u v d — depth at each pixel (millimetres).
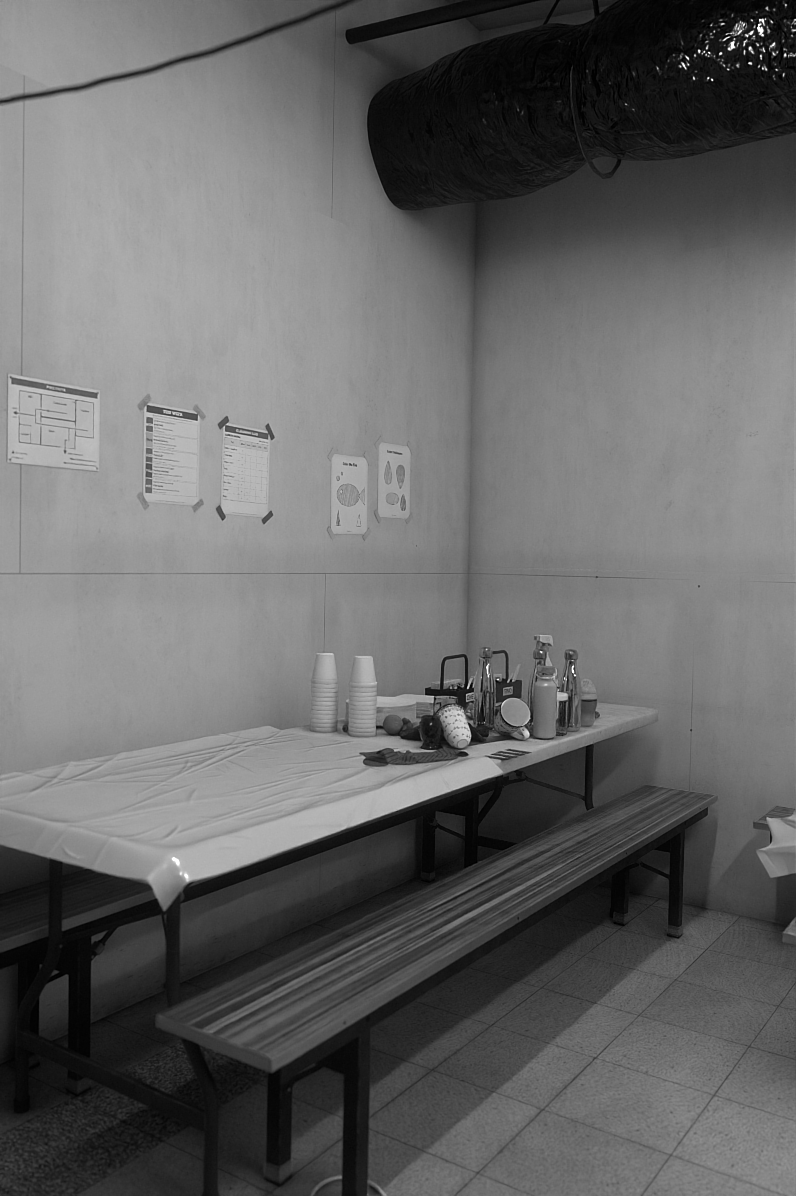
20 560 2523
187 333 2958
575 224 4036
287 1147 2073
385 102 3610
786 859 2543
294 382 3359
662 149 3224
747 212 3658
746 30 2854
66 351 2614
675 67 2963
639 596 3908
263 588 3268
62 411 2608
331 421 3528
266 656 3291
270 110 3217
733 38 2868
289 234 3312
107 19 2684
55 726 2626
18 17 2466
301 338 3380
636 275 3896
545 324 4116
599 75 3117
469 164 3497
